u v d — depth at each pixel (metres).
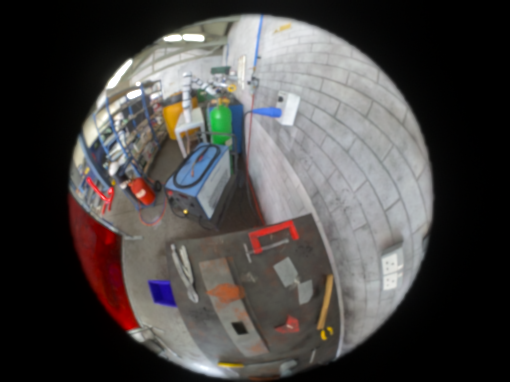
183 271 0.304
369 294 0.120
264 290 0.307
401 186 0.088
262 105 0.765
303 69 0.235
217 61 3.061
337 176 0.335
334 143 0.306
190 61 2.367
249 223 1.372
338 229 0.356
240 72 0.924
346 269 0.286
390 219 0.130
